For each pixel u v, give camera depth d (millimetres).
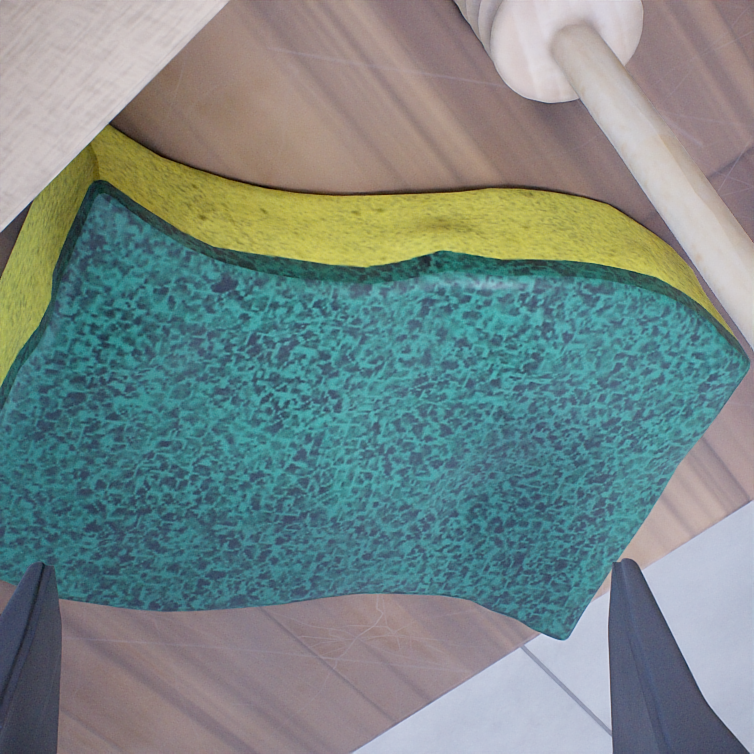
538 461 281
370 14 254
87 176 239
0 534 262
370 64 259
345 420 266
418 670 345
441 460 276
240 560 277
